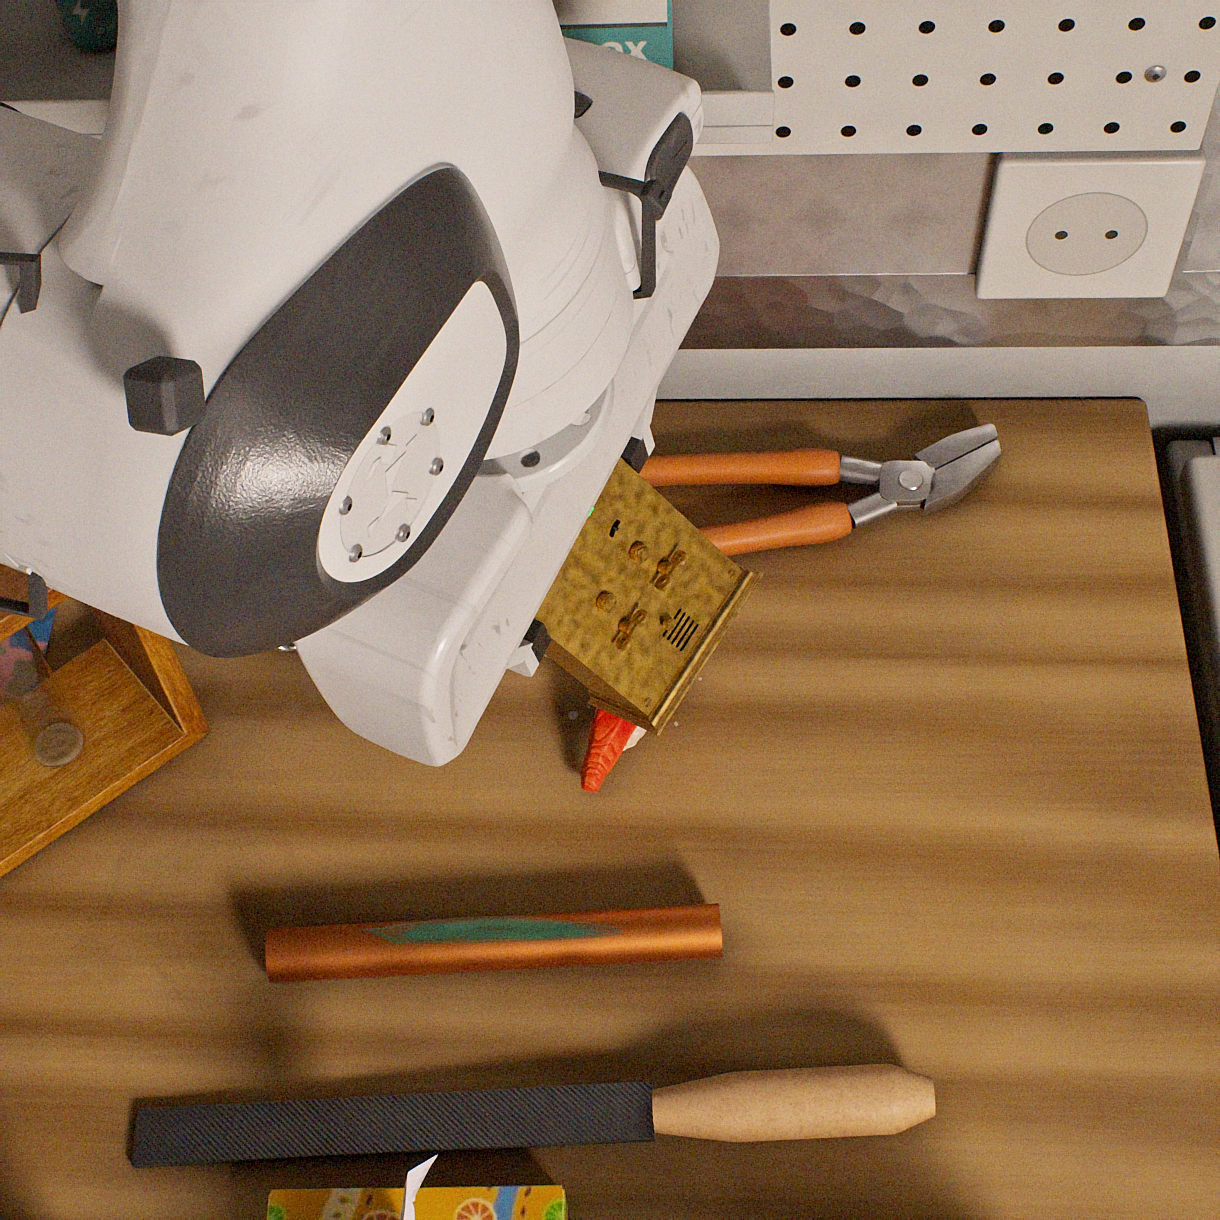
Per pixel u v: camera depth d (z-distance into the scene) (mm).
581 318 479
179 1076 752
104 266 368
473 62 389
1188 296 856
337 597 397
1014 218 804
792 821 800
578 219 463
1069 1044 743
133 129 367
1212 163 788
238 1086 748
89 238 370
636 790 811
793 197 812
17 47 653
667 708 679
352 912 786
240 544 371
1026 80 724
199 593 377
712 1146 727
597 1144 730
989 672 835
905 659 840
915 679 834
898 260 842
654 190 471
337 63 365
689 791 810
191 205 364
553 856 796
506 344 421
